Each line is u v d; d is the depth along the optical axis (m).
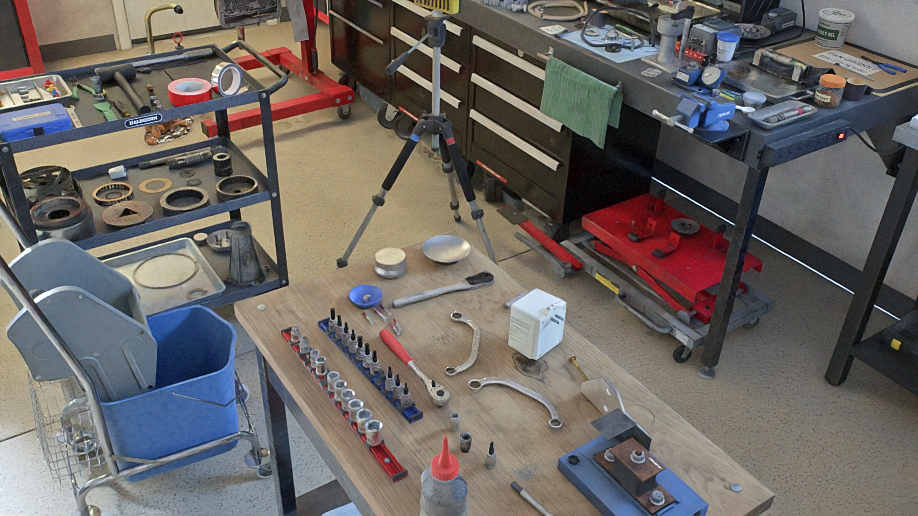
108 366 1.948
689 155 3.625
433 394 1.336
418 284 1.629
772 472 2.378
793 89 2.413
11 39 4.267
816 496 2.310
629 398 1.377
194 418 2.112
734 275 2.476
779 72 2.496
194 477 2.306
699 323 2.744
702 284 2.683
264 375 1.617
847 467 2.402
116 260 2.847
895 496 2.317
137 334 1.941
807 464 2.407
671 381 2.689
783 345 2.857
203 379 2.059
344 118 4.290
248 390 2.532
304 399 1.354
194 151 2.822
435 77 2.707
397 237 3.365
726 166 3.469
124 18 4.965
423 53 3.654
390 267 1.625
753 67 2.554
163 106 2.299
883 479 2.368
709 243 2.890
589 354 1.467
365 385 1.386
